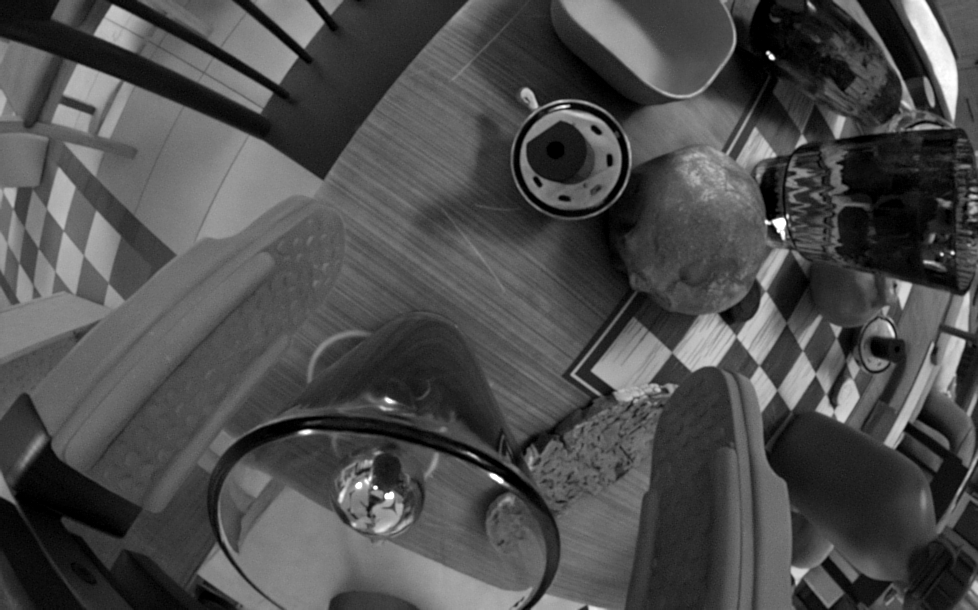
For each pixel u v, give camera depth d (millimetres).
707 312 173
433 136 183
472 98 178
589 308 210
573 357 218
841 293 167
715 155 148
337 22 389
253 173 851
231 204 869
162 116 777
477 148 186
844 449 162
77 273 879
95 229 846
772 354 224
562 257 202
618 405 214
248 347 63
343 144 438
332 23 375
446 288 205
